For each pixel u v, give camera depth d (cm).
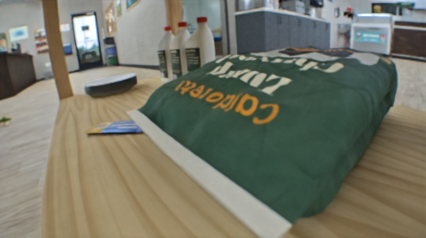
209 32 57.6
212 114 18.1
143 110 28.2
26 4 425.2
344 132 12.3
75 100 69.4
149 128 21.9
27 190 50.9
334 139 11.9
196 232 15.9
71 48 564.4
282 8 408.0
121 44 480.8
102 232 15.5
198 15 855.9
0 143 87.3
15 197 46.7
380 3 686.4
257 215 9.9
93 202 19.2
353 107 13.6
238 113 17.1
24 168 63.4
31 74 443.8
